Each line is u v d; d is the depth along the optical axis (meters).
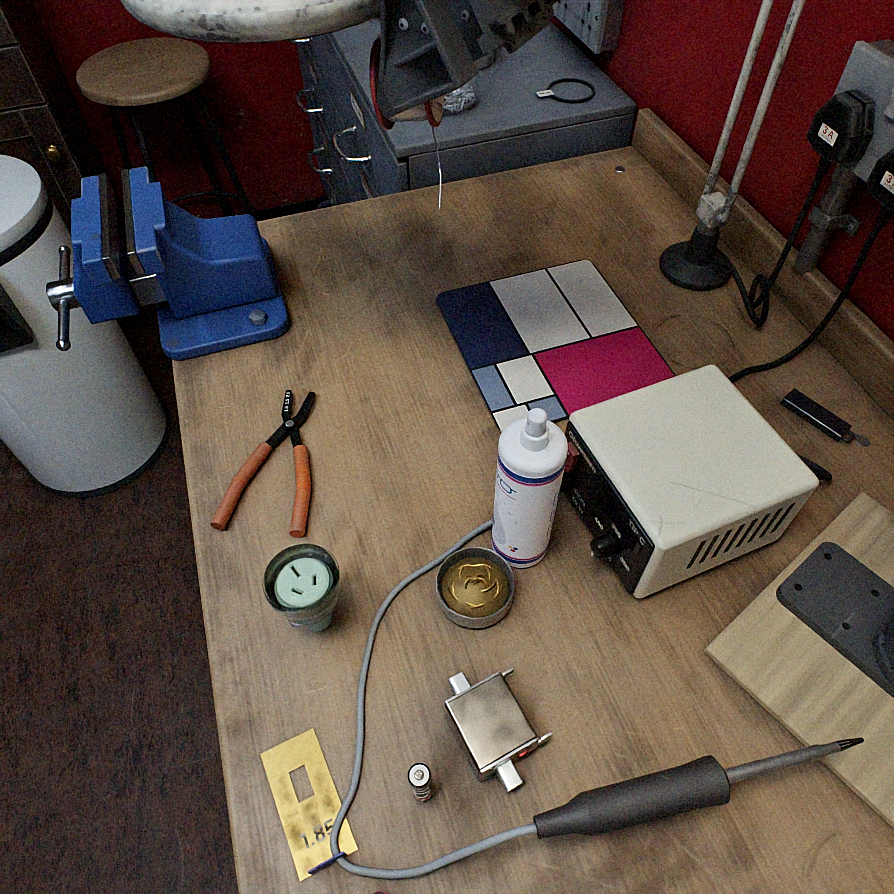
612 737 0.467
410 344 0.701
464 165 0.905
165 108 1.862
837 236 0.661
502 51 1.019
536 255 0.786
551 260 0.780
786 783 0.448
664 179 0.878
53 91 1.562
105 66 1.587
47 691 1.359
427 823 0.437
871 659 0.478
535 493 0.456
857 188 0.624
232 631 0.516
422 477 0.600
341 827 0.434
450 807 0.442
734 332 0.705
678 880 0.416
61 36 1.660
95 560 1.536
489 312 0.723
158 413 1.703
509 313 0.722
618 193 0.860
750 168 0.750
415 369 0.679
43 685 1.366
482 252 0.791
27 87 1.442
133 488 1.654
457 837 0.432
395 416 0.643
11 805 1.234
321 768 0.456
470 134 0.875
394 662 0.500
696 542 0.470
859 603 0.503
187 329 0.698
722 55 0.744
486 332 0.705
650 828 0.433
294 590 0.470
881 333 0.631
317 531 0.568
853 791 0.444
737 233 0.769
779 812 0.437
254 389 0.666
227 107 1.912
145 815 1.223
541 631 0.513
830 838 0.428
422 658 0.502
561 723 0.473
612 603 0.526
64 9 1.621
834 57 0.610
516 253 0.789
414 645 0.508
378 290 0.752
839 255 0.665
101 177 0.671
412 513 0.578
